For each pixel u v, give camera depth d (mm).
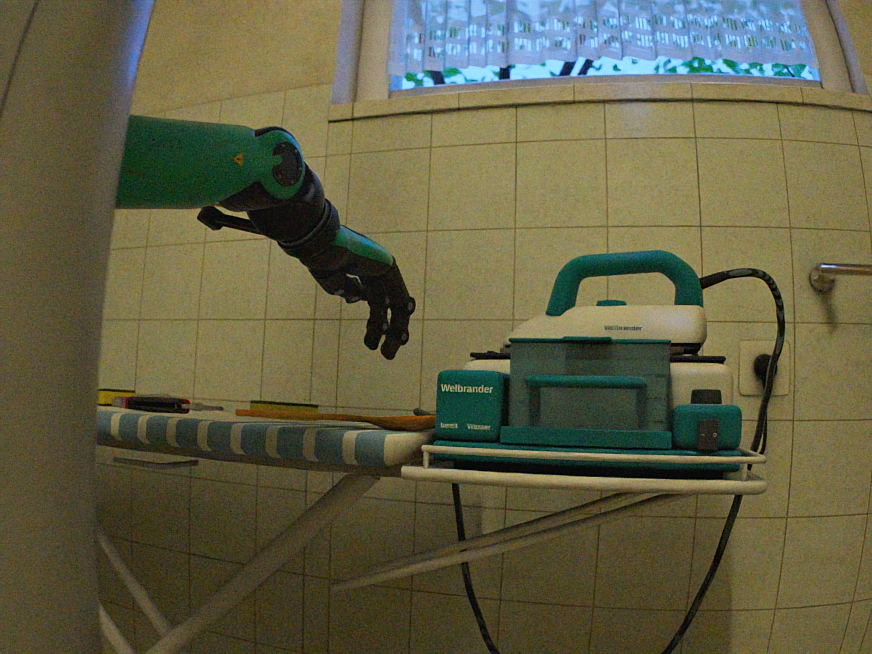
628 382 679
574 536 1096
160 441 814
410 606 1167
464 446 757
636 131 1130
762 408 863
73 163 290
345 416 873
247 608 1263
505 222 1185
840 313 996
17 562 260
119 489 1383
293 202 647
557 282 911
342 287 815
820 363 1000
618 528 1076
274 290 1309
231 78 1409
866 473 953
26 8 267
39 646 261
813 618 951
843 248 1002
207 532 1305
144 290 1409
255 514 1276
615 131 1141
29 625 259
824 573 957
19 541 262
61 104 282
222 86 1414
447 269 1209
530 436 736
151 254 1413
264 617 1250
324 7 1358
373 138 1279
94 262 310
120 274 1436
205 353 1344
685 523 1044
